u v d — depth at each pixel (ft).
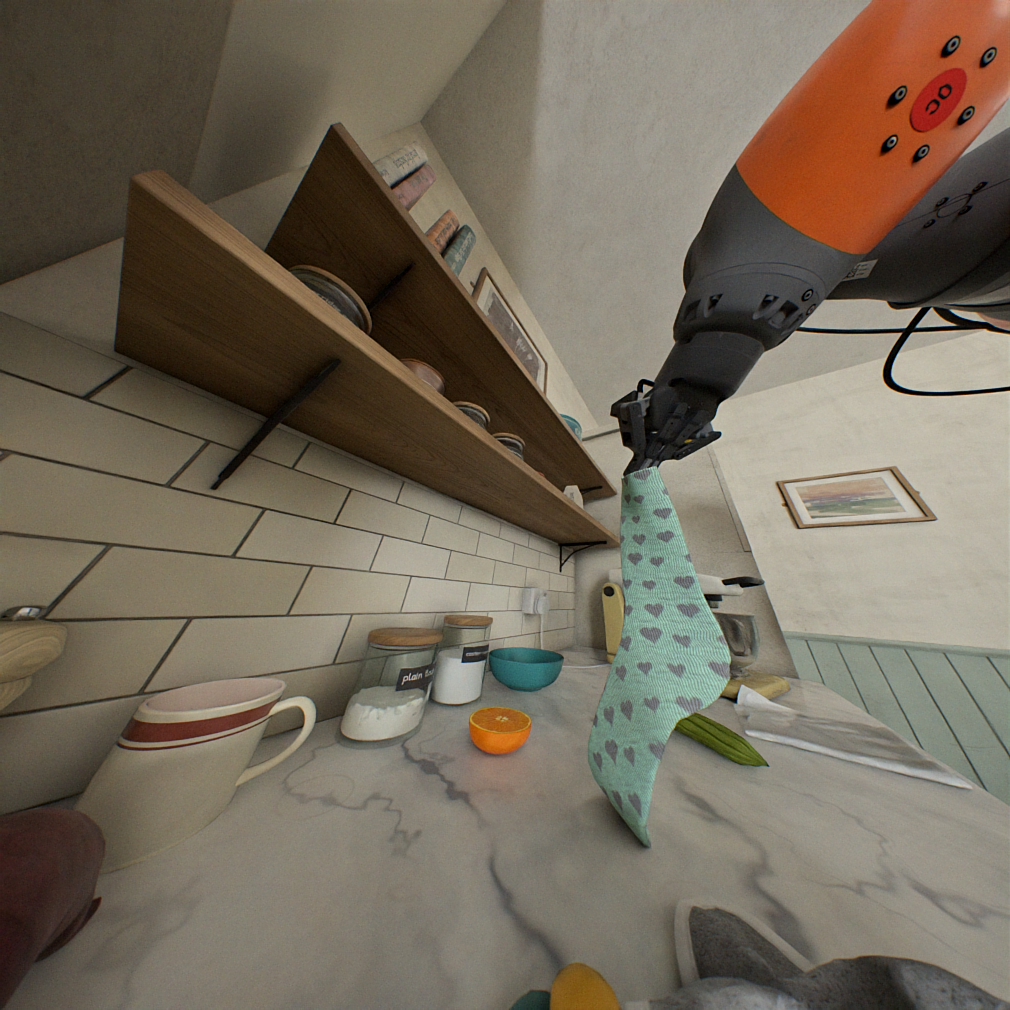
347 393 0.947
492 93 2.514
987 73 0.434
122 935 0.395
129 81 0.595
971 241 0.654
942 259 0.696
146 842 0.504
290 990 0.351
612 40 2.247
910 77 0.438
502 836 0.592
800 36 2.191
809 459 4.716
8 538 0.628
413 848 0.553
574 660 2.337
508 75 2.423
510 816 0.646
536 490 1.714
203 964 0.370
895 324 4.308
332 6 0.870
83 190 0.684
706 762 0.915
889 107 0.456
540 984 0.368
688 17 2.143
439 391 1.290
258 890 0.462
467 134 2.746
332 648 1.115
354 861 0.520
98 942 0.386
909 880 0.543
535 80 2.440
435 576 1.634
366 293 1.341
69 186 0.653
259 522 1.006
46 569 0.657
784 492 4.599
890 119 0.461
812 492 4.435
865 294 0.843
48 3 0.436
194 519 0.874
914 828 0.678
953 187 0.654
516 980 0.371
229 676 0.866
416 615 1.470
